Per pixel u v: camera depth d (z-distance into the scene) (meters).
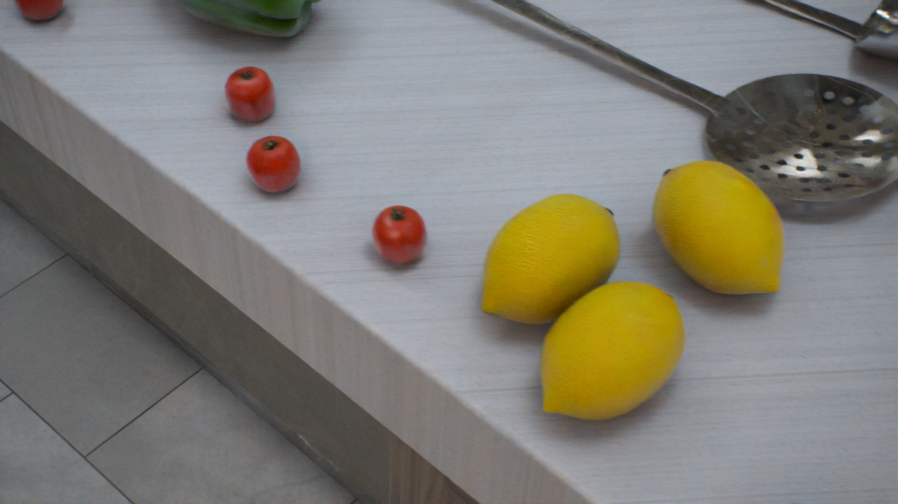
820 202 0.737
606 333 0.602
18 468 1.676
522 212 0.657
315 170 0.743
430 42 0.822
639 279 0.695
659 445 0.626
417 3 0.848
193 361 1.793
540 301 0.641
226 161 0.746
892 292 0.694
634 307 0.608
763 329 0.675
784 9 0.853
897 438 0.633
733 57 0.820
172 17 0.830
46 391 1.755
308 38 0.821
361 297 0.681
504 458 0.642
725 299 0.688
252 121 0.764
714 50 0.824
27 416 1.728
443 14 0.841
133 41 0.814
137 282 1.704
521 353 0.660
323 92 0.788
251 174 0.720
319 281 0.688
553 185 0.741
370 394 0.710
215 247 0.746
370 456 1.487
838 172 0.740
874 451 0.628
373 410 0.719
